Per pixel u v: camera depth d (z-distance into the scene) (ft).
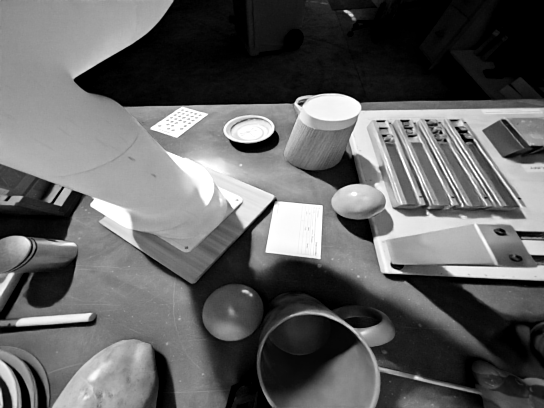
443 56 5.033
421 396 0.582
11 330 0.733
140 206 0.537
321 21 7.798
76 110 0.274
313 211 0.913
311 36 7.169
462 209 0.825
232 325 0.536
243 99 5.395
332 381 0.481
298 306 0.507
